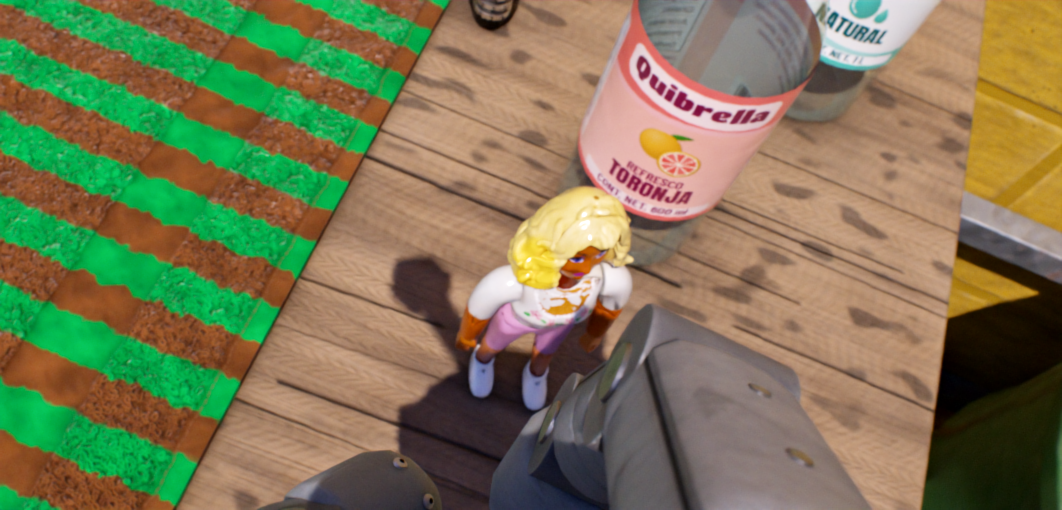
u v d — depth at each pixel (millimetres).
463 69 450
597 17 483
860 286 438
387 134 424
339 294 383
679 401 79
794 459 70
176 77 410
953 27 535
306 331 373
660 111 324
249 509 338
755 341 412
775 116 326
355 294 384
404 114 431
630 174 357
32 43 403
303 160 404
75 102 393
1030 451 647
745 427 73
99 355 348
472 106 441
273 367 363
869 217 458
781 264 434
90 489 326
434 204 412
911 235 458
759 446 70
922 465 401
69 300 355
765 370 100
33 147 381
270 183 396
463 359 381
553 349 351
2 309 348
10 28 404
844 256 444
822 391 408
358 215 402
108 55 407
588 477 118
